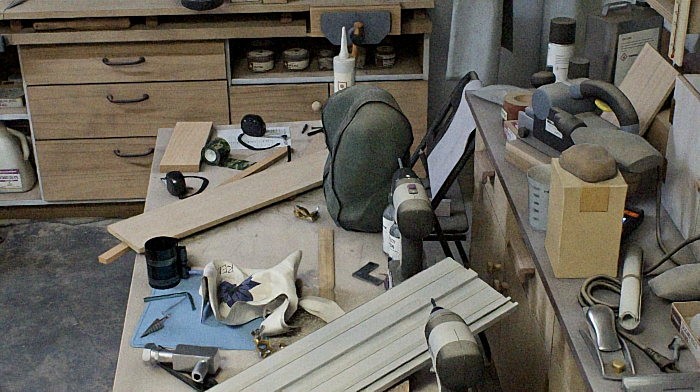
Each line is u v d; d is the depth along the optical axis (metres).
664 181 2.020
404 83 3.681
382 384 1.499
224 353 1.690
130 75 3.617
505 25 3.538
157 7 3.410
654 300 1.726
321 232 2.057
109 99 3.624
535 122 2.116
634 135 1.876
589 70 2.464
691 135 1.861
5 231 3.867
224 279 1.814
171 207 2.119
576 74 2.376
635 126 1.936
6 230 3.874
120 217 3.959
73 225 3.904
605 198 1.723
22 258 3.680
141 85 3.636
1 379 3.029
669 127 1.986
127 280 3.533
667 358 1.552
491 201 2.480
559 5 3.963
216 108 3.688
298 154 2.412
